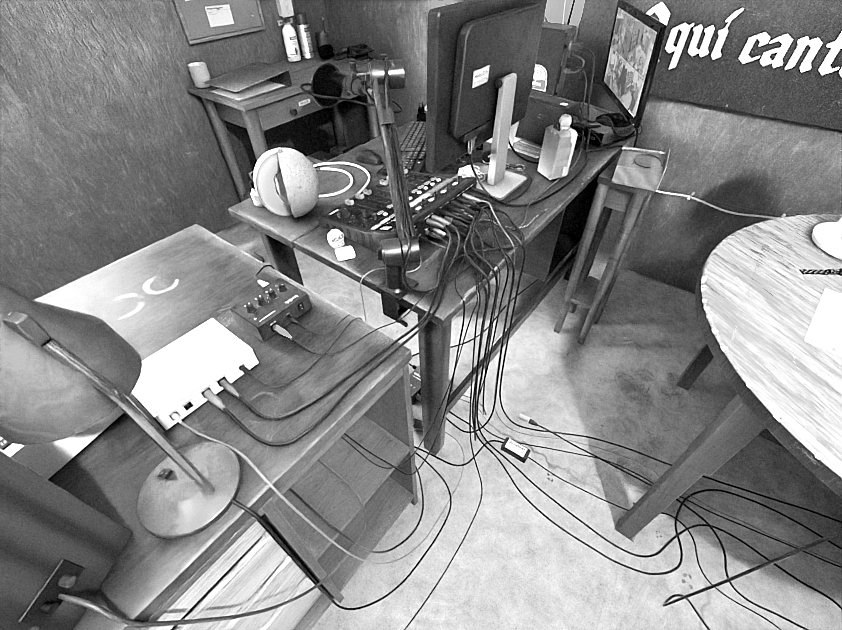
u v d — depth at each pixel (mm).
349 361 771
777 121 1472
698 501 1321
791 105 1409
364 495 949
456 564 1200
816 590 1144
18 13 1459
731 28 1389
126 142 1879
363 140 2792
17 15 1459
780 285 916
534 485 1357
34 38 1515
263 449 647
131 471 623
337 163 1356
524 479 1376
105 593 513
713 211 1762
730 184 1668
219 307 878
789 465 1404
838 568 1186
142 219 2074
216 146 2209
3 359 347
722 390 1621
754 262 975
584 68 1722
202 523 557
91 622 492
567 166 1244
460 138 1052
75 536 473
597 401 1589
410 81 2298
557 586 1159
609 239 2126
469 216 1062
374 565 1199
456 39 885
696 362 1523
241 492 600
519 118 1299
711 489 1342
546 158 1246
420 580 1172
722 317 847
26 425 370
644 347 1781
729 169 1641
